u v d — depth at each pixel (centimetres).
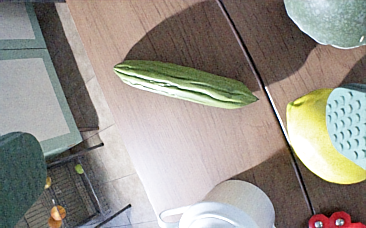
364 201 22.3
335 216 23.4
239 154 29.6
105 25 37.0
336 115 8.2
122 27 35.3
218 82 26.2
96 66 39.5
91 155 164.9
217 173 31.6
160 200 37.6
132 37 34.7
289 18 23.7
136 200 150.5
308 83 23.9
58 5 156.6
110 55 37.5
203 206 25.8
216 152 31.2
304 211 26.3
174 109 33.3
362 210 22.6
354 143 7.2
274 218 28.0
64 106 138.2
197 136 32.2
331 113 8.6
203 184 33.1
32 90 126.4
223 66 28.6
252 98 25.7
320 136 18.2
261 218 24.8
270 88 26.2
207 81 26.5
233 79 26.8
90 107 156.4
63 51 161.4
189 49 30.5
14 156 7.8
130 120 37.8
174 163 34.9
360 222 22.1
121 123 38.9
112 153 153.6
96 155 162.1
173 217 36.9
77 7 39.5
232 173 30.5
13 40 127.0
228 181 30.4
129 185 151.1
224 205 24.6
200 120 31.6
